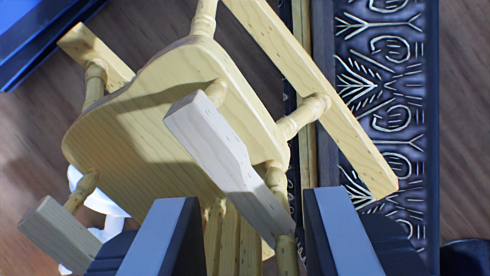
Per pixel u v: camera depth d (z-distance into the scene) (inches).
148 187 5.06
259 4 5.48
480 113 14.41
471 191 14.81
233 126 4.65
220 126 3.82
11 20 14.00
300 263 15.65
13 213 16.20
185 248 3.27
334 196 3.68
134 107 4.70
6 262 16.52
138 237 3.26
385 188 6.05
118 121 4.79
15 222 16.25
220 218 4.83
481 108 14.38
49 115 15.53
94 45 5.89
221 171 3.89
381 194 6.09
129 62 15.03
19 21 13.98
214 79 4.48
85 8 14.31
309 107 5.53
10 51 14.15
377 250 3.26
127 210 5.22
